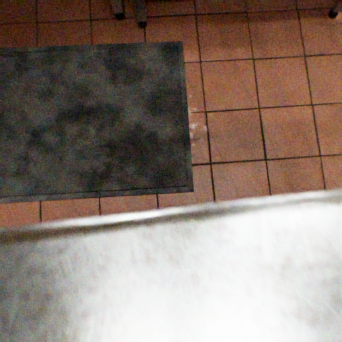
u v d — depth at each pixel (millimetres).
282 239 193
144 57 1112
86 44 1119
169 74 1106
